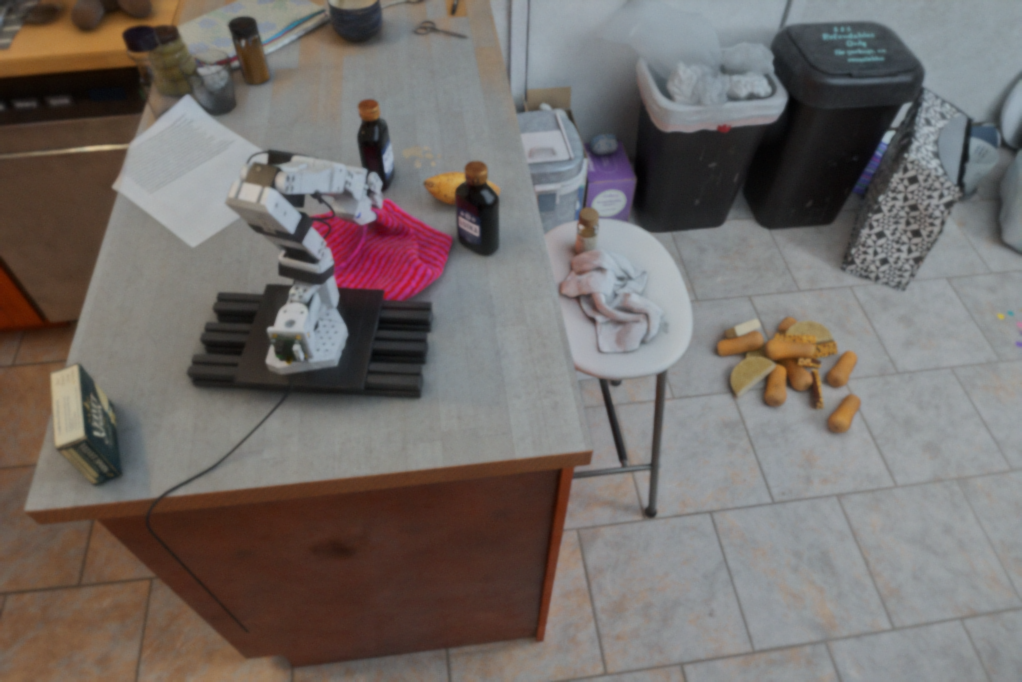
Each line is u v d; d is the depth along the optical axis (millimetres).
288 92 1289
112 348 931
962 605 1651
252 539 1014
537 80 2300
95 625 1595
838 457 1890
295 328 815
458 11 1474
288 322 826
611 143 2295
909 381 2045
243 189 697
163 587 1652
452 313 975
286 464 832
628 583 1678
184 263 1026
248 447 845
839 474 1859
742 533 1757
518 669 1558
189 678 1532
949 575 1695
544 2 2097
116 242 1050
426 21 1443
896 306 2220
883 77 1943
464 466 838
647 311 1301
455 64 1351
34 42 1392
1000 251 2379
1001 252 2376
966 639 1603
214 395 889
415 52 1375
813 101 1976
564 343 947
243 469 827
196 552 1025
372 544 1081
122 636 1582
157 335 945
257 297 948
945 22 2317
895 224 2125
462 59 1362
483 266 1030
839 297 2239
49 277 1863
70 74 1443
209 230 1067
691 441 1915
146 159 1167
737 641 1599
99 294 988
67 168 1614
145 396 886
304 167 800
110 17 1451
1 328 2086
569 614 1632
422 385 903
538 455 845
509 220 1089
